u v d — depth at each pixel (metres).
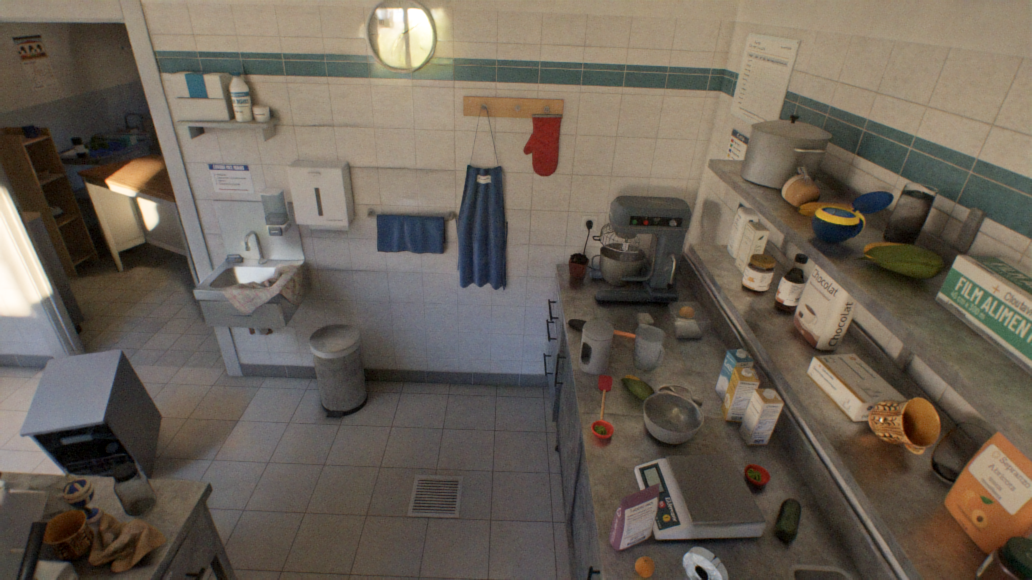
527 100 2.462
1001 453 0.844
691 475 1.528
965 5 1.106
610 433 1.755
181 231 3.729
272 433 2.932
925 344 0.836
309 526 2.429
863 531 1.349
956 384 0.773
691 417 1.795
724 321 2.262
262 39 2.359
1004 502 0.824
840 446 1.068
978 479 0.871
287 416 3.053
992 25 1.040
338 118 2.534
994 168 1.032
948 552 0.860
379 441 2.909
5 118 4.073
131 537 1.321
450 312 3.092
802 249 1.203
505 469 2.766
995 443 0.858
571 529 2.236
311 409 3.112
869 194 1.191
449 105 2.497
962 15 1.113
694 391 1.980
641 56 2.374
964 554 0.857
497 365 3.286
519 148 2.596
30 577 1.058
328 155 2.627
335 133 2.571
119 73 5.295
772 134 1.464
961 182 1.111
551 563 2.310
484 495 2.617
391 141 2.588
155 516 1.434
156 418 2.782
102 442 2.581
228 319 2.676
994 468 0.848
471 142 2.585
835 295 1.293
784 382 1.261
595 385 1.994
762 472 1.625
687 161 2.616
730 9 2.270
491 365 3.287
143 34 2.340
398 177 2.681
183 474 2.659
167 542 1.367
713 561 1.261
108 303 4.061
